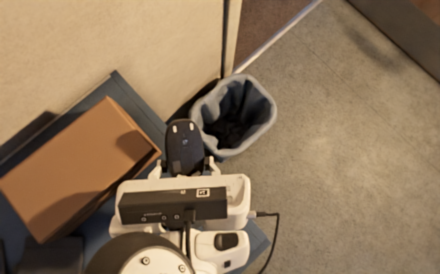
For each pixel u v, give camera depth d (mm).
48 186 473
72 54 482
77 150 484
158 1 535
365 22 1620
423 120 1512
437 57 1448
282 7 1636
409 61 1575
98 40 501
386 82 1552
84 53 501
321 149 1480
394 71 1564
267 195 1435
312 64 1570
